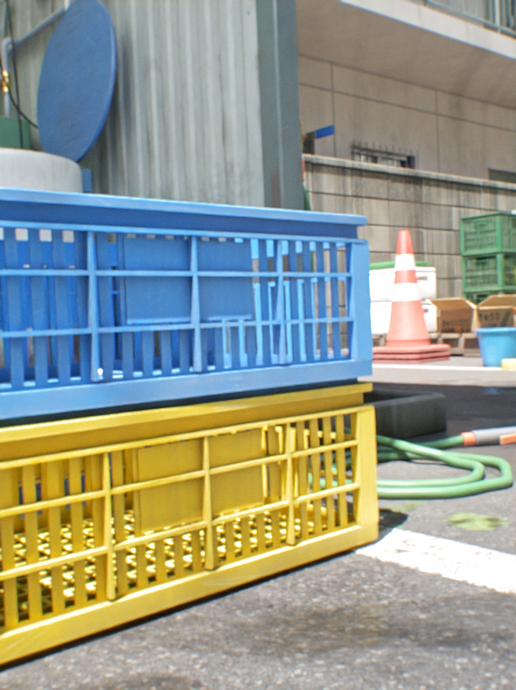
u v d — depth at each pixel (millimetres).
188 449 768
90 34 1891
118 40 1963
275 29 1496
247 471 817
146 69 1865
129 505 1118
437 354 4428
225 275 788
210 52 1672
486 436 1589
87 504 1075
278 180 1509
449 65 8495
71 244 1058
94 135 1855
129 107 1944
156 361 1144
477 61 8399
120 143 1977
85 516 1072
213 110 1675
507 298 4772
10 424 655
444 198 6317
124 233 722
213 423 790
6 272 642
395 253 5932
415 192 6078
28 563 659
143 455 734
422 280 5146
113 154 2017
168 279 752
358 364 911
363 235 5692
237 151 1619
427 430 1778
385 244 5848
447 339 4819
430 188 6201
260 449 831
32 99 2373
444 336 4808
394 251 5912
